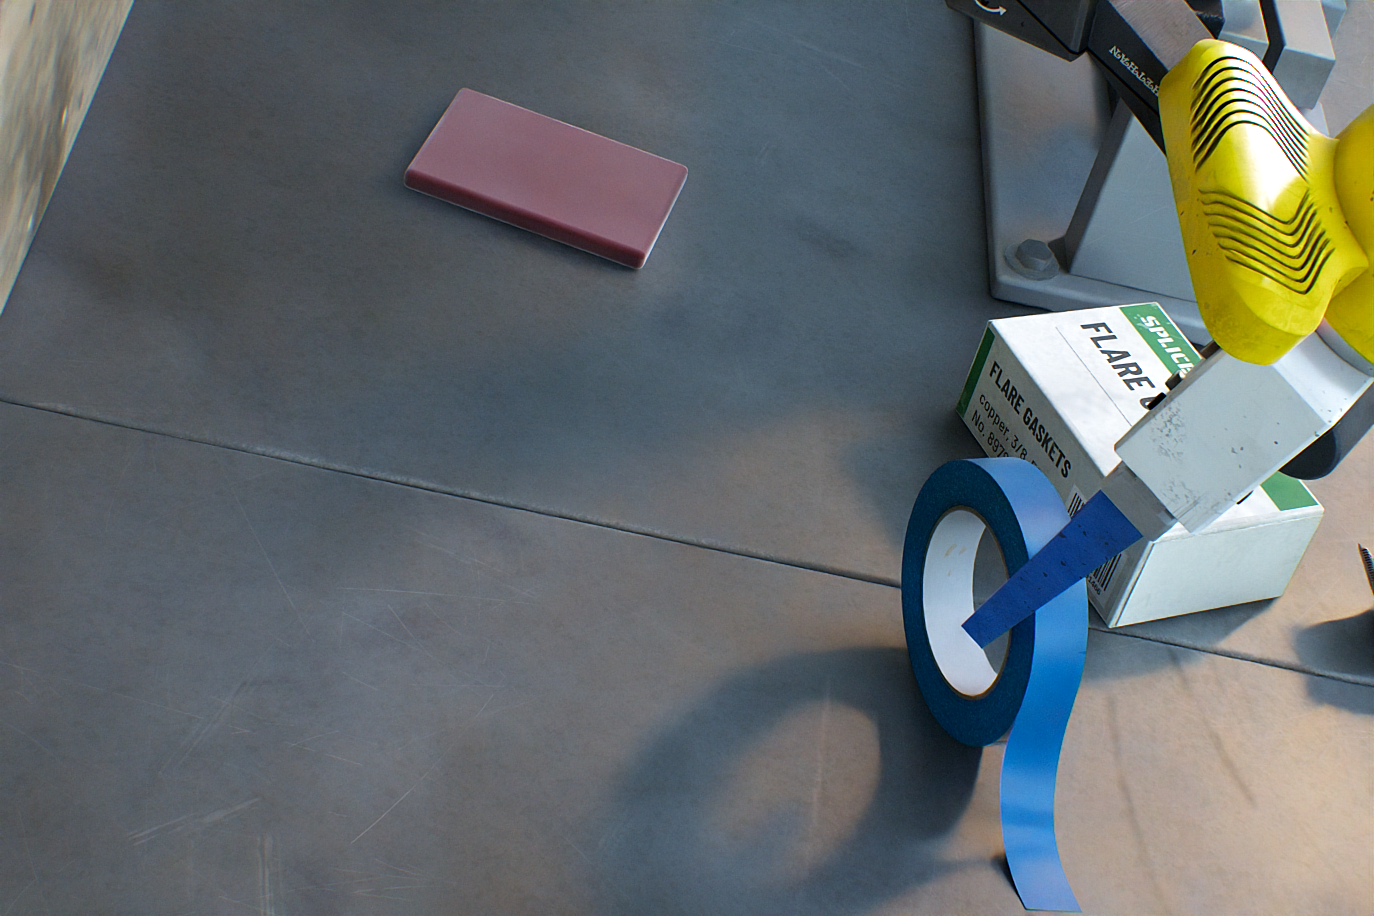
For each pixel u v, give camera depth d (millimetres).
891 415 985
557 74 1103
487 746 807
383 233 990
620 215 1022
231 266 952
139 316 918
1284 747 900
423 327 954
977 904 809
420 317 958
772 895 791
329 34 1083
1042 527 811
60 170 959
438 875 765
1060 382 950
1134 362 971
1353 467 1035
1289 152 661
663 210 1033
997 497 822
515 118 1055
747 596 889
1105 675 905
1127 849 844
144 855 743
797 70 1155
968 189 1117
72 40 922
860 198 1091
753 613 883
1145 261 1059
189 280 940
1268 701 916
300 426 896
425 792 787
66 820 746
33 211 917
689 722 837
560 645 849
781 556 909
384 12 1106
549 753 812
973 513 837
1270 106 667
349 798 778
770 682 860
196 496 858
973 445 983
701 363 979
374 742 797
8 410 866
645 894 779
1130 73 696
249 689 800
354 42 1083
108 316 914
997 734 826
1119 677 906
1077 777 863
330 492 875
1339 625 958
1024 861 825
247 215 977
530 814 791
